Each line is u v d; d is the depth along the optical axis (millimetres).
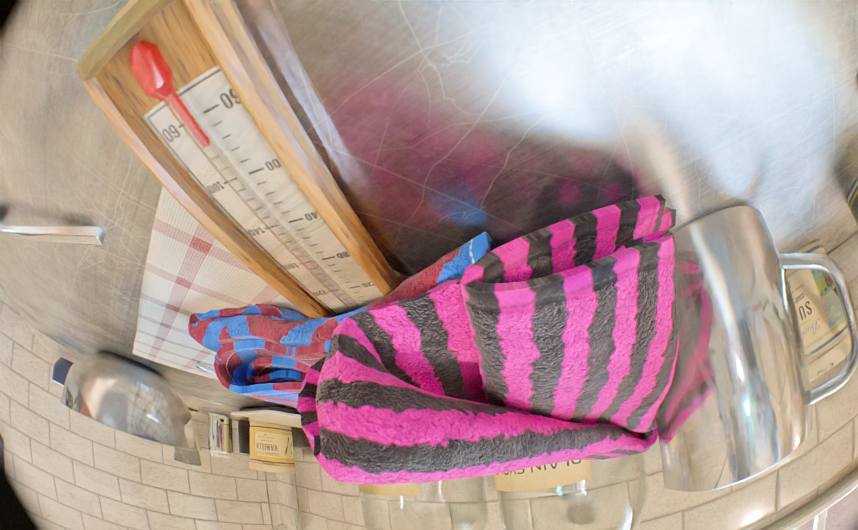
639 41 72
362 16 64
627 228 121
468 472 93
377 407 87
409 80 81
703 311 135
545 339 104
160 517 425
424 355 123
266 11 57
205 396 451
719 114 93
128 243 113
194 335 163
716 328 128
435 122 94
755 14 55
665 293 110
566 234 114
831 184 131
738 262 129
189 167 81
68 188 75
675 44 72
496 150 105
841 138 92
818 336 178
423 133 97
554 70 82
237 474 713
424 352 122
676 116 95
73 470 264
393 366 122
